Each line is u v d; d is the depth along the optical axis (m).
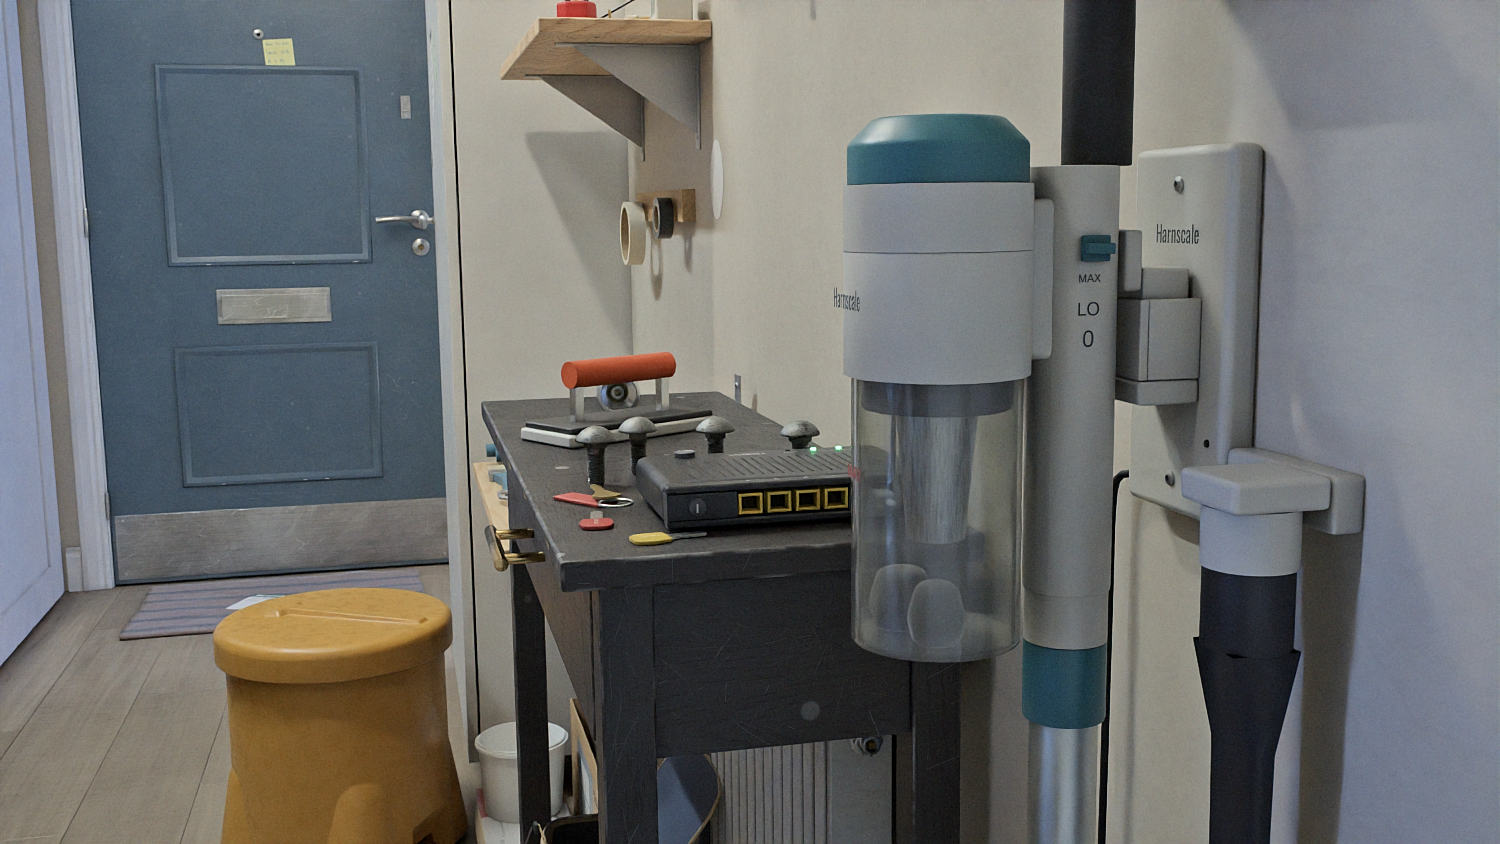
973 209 0.627
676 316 2.046
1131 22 0.665
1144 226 0.731
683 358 2.010
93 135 3.836
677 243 2.014
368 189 4.018
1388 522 0.587
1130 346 0.686
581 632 0.999
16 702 3.058
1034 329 0.674
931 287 0.632
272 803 2.128
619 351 2.432
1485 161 0.526
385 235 4.049
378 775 2.138
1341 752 0.623
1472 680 0.544
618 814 0.931
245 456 4.039
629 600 0.913
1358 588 0.607
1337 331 0.613
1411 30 0.560
